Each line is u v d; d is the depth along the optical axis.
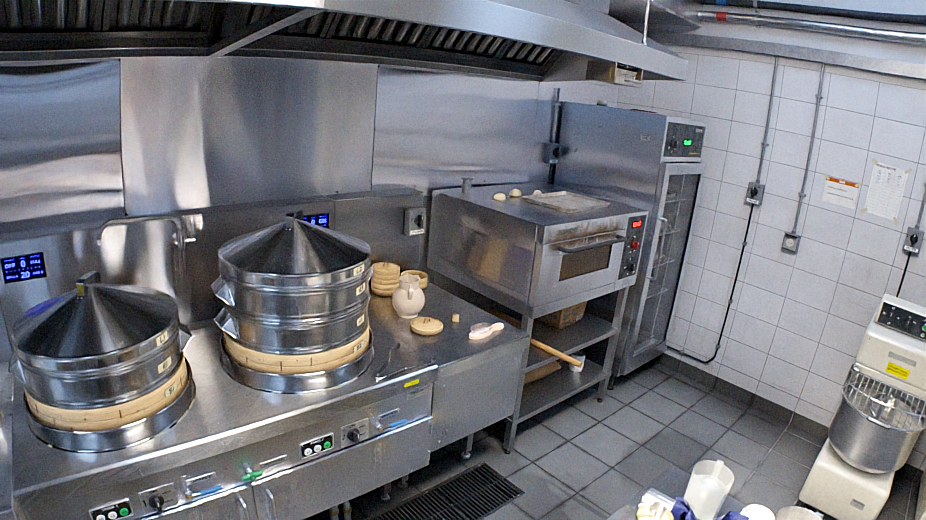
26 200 1.572
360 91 2.382
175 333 1.458
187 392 1.522
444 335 2.188
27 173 1.549
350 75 2.322
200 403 1.556
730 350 3.355
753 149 3.032
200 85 1.899
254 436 1.500
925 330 1.990
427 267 2.950
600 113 3.104
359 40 2.156
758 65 2.893
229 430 1.449
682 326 3.616
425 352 2.036
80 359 1.179
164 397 1.409
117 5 1.444
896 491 2.377
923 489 2.163
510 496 2.427
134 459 1.260
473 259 2.653
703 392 3.434
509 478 2.533
